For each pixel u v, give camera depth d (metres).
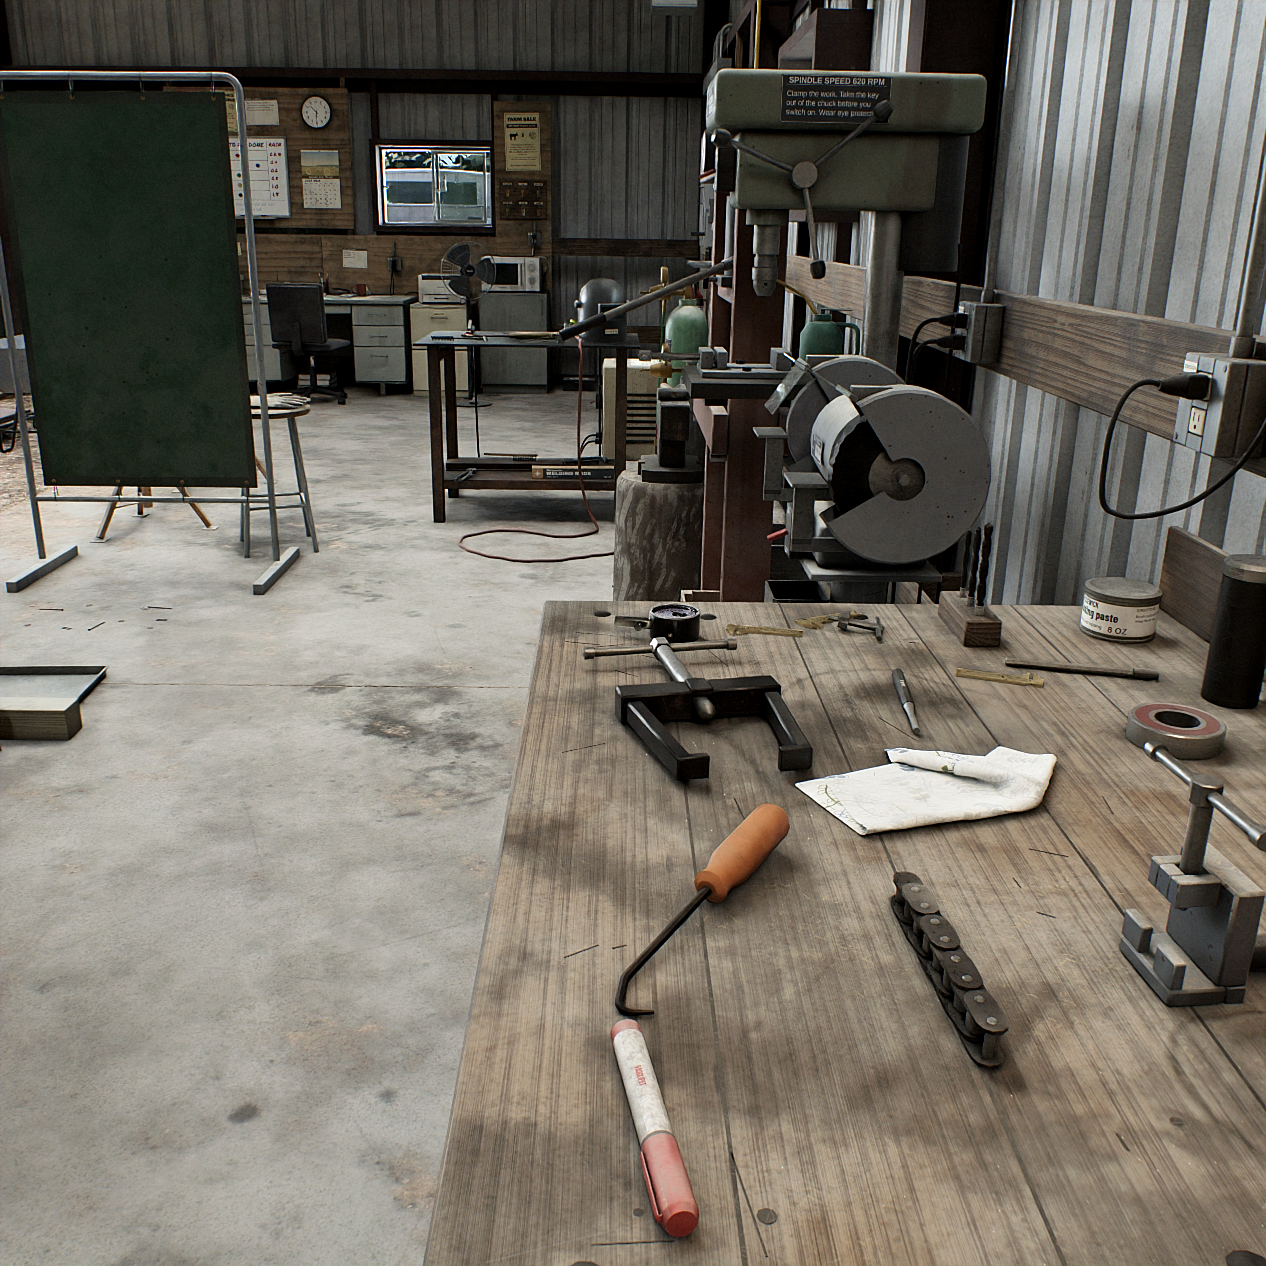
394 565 4.817
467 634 4.025
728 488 2.912
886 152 2.216
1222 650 1.116
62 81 9.468
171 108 4.113
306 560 4.869
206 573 4.671
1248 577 1.083
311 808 2.818
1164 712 1.060
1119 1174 0.563
